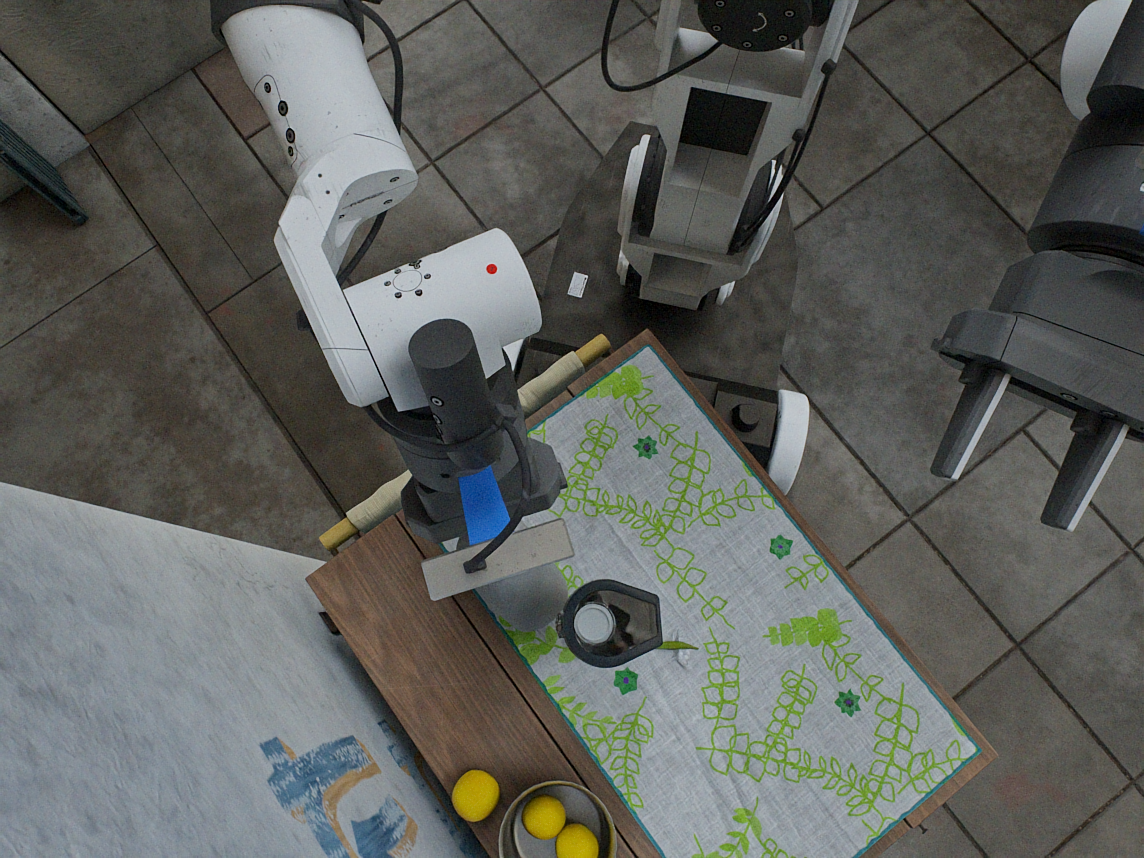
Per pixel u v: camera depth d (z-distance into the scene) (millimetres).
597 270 1561
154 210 1800
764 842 811
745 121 925
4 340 1740
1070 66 463
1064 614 1569
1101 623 1563
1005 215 1757
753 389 1483
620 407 912
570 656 855
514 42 1874
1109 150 411
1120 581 1580
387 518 893
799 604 861
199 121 1847
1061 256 413
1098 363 409
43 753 391
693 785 824
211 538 818
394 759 874
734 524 881
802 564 870
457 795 797
